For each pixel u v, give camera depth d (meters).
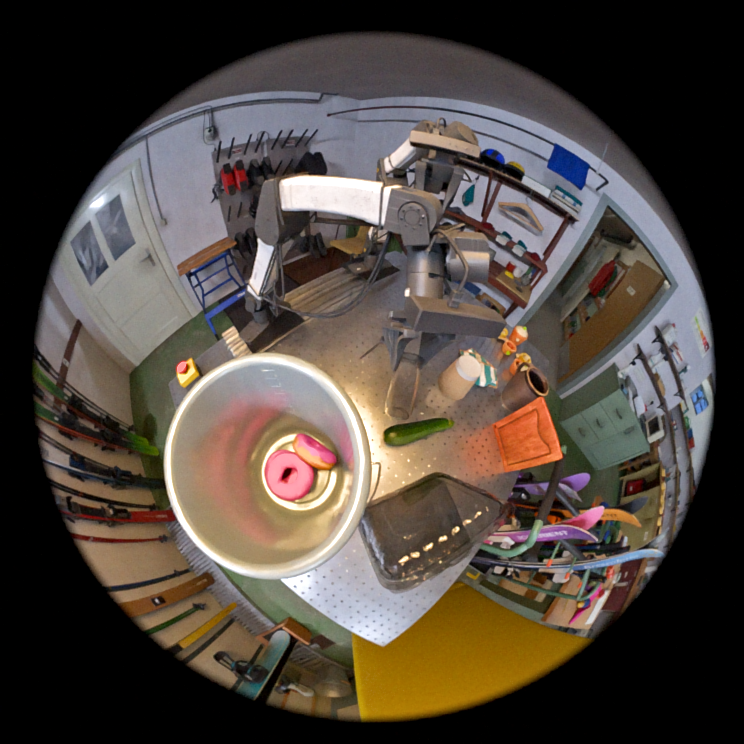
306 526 0.268
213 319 1.743
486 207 1.290
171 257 1.087
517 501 0.589
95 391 0.544
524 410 0.411
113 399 0.795
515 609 0.628
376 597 0.278
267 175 1.030
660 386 0.496
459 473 0.455
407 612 0.255
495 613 0.403
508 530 0.457
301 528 0.262
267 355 0.250
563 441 1.514
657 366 0.522
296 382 0.278
